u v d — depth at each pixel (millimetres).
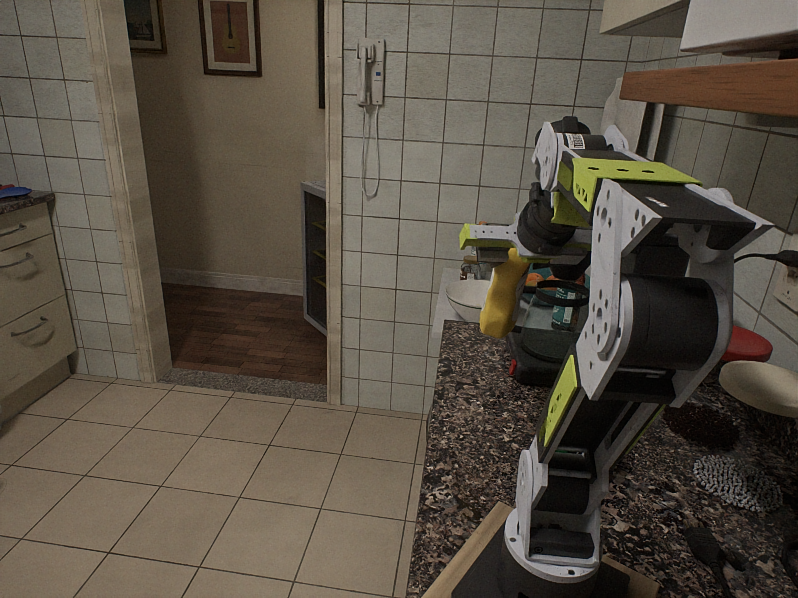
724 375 699
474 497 707
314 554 1695
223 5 3057
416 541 635
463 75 1885
